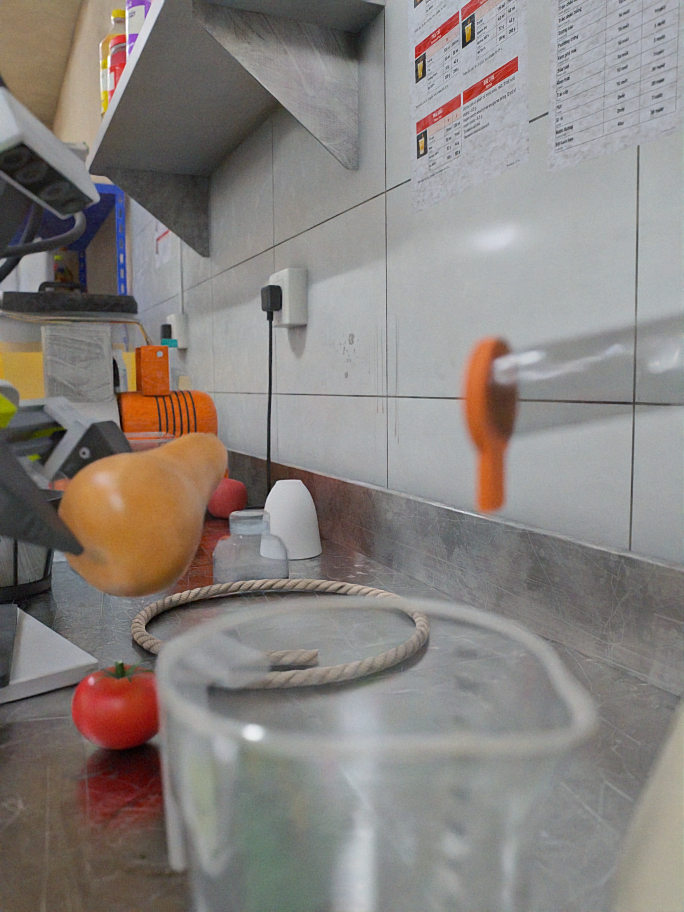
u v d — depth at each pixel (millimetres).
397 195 883
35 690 521
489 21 706
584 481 626
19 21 3673
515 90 678
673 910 139
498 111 702
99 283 3291
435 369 828
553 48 629
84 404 1203
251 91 1146
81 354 1198
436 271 816
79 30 3603
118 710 422
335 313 1058
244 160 1388
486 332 740
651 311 553
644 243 555
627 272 572
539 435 676
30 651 569
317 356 1123
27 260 2468
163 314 2092
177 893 316
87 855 342
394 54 872
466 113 748
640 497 572
